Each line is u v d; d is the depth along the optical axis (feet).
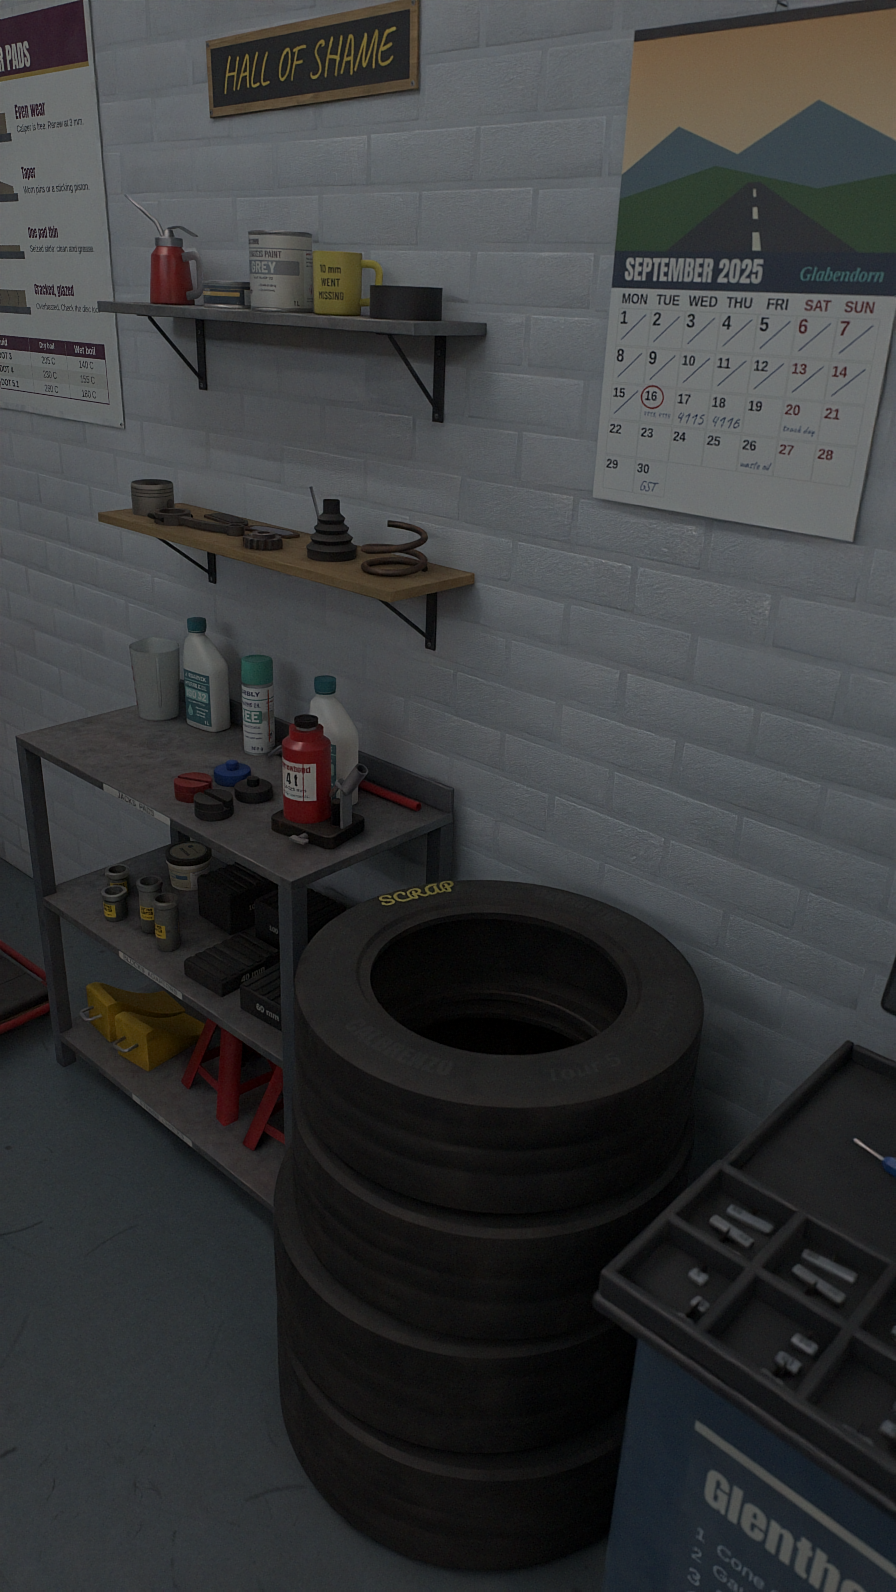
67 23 7.534
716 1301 3.614
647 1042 4.977
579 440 5.763
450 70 5.670
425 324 5.617
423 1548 5.533
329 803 6.652
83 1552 5.610
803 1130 4.375
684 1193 3.902
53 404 8.951
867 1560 3.312
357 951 5.580
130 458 8.489
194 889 8.543
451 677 6.851
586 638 6.081
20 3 7.844
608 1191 4.932
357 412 6.761
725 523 5.345
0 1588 5.447
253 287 6.428
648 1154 5.012
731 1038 6.175
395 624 7.050
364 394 6.685
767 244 4.806
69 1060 9.025
